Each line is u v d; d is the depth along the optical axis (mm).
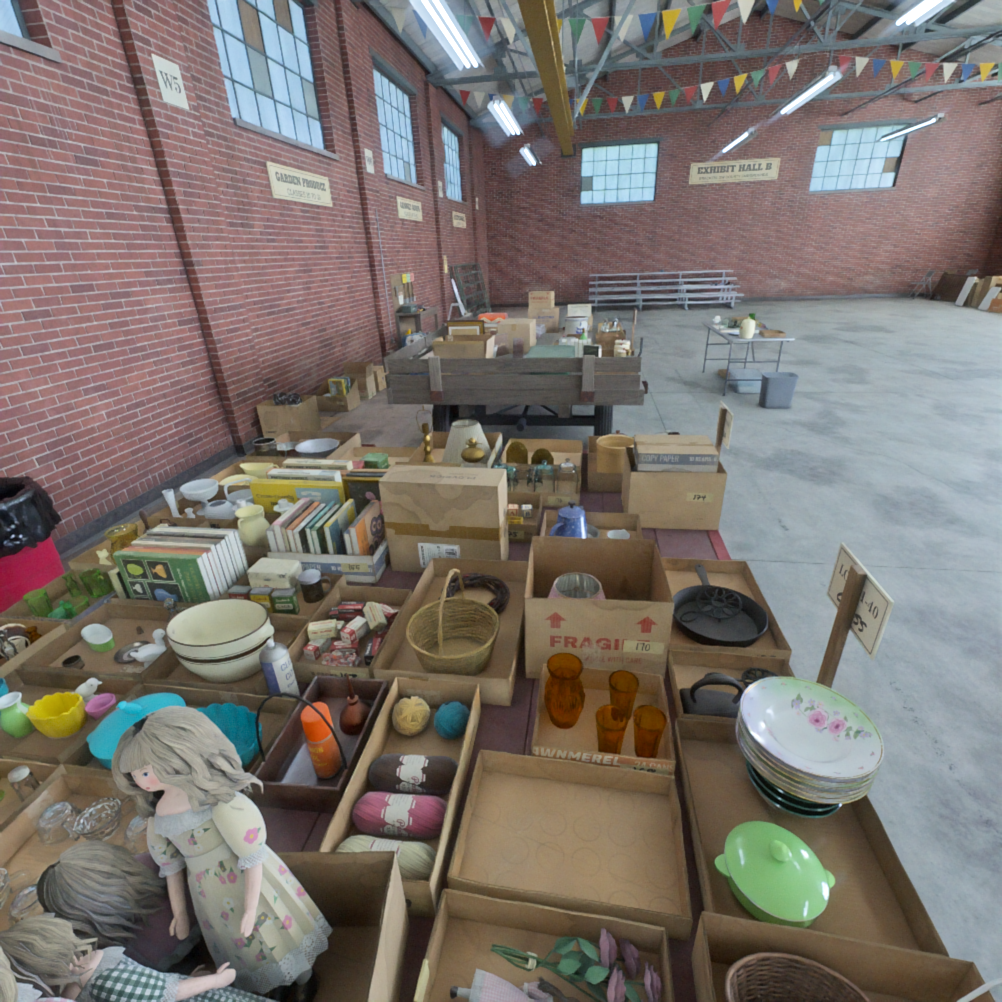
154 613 1660
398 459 2916
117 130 4002
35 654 1467
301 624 1580
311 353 6893
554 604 1279
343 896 852
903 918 872
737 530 3669
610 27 12397
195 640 1488
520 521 2070
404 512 1775
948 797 1883
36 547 2903
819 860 956
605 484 2420
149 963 770
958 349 9082
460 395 4366
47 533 2974
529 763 1113
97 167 3855
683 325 13049
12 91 3288
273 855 778
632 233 17424
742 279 17529
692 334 11699
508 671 1408
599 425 4831
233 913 717
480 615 1502
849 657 2523
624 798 1078
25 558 2917
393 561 1873
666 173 16575
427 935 878
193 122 4616
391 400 4476
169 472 4604
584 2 10287
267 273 5895
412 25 9323
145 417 4331
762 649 1385
